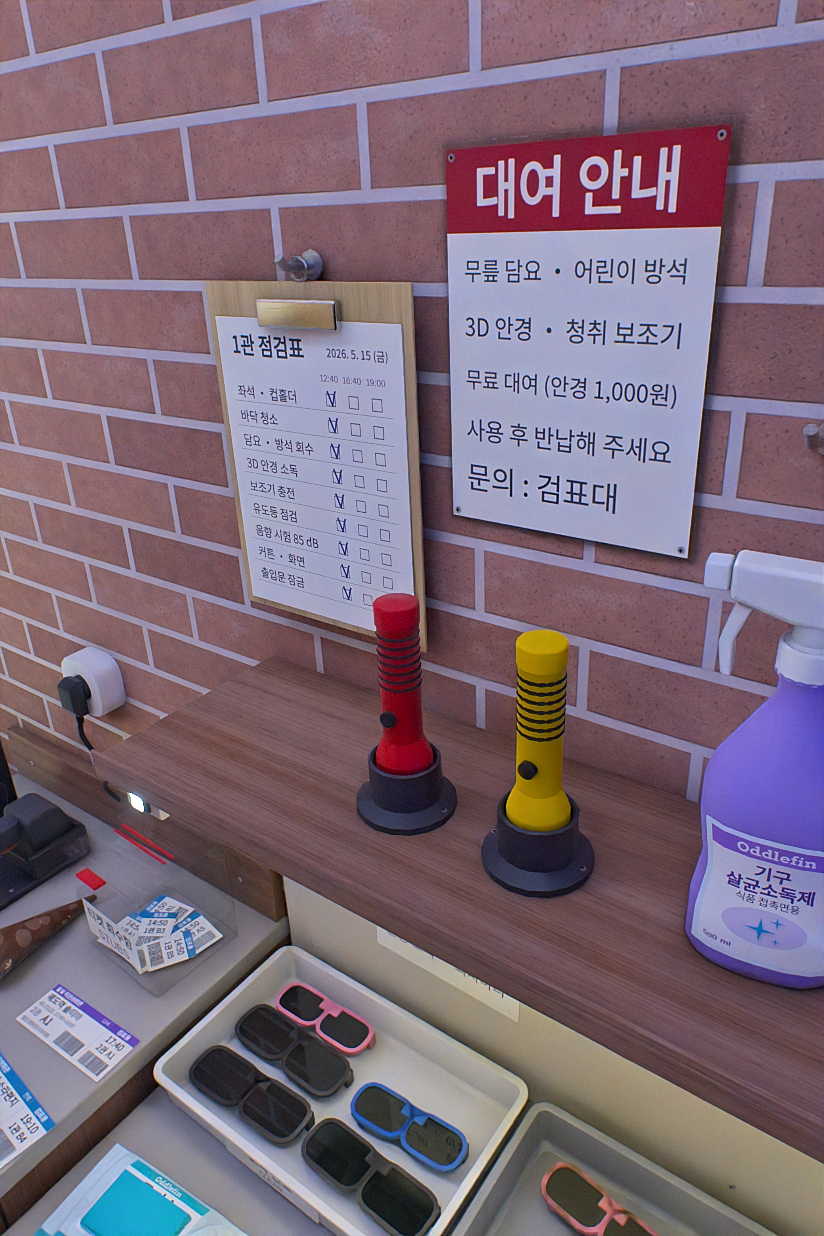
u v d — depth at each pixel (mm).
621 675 691
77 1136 926
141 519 1007
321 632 891
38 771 1411
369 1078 985
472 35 573
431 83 602
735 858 503
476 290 636
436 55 593
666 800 694
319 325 702
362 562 786
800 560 448
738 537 592
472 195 610
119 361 923
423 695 835
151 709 1157
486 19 564
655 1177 832
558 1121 889
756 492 574
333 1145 893
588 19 528
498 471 683
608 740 723
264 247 746
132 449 967
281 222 725
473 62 580
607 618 679
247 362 778
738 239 524
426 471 732
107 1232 796
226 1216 860
